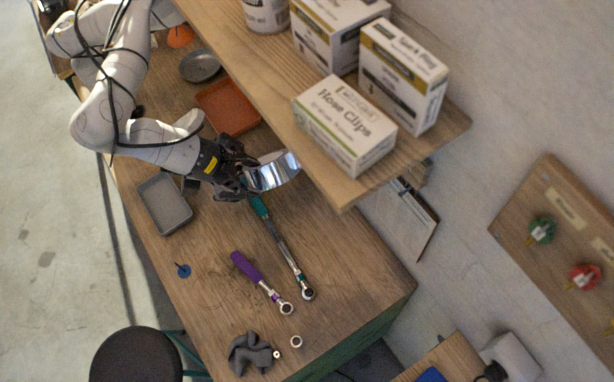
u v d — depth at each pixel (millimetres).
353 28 443
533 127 384
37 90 2580
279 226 1027
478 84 423
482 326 739
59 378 1699
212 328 919
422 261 840
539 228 398
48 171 2249
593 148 330
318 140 448
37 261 1984
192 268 991
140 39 665
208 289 964
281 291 950
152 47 1363
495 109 420
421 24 450
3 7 3130
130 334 1274
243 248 1007
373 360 1664
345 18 441
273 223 1015
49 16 1477
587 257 382
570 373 540
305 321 913
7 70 2718
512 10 331
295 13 475
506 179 465
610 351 414
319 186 447
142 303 1848
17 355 1756
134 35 661
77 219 2084
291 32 551
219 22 574
